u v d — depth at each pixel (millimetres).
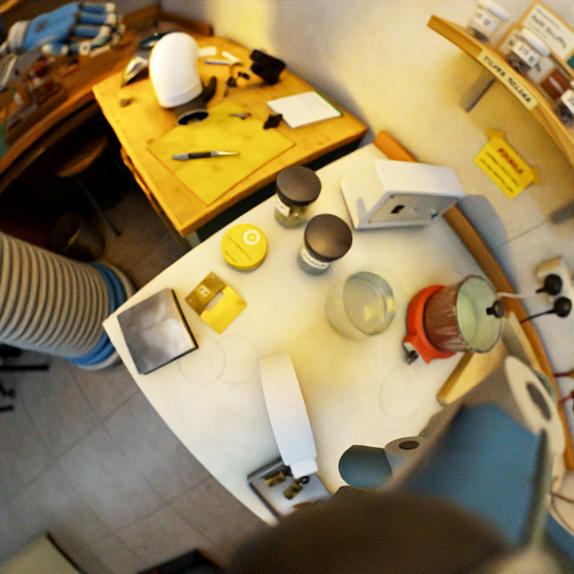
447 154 377
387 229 427
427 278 416
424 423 347
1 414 759
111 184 1305
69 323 662
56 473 777
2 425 737
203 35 567
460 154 353
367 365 359
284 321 358
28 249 505
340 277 389
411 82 324
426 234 441
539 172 239
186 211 358
